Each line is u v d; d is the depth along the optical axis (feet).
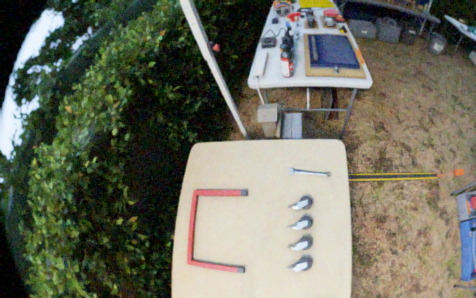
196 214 2.295
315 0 5.288
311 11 4.150
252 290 1.865
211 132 4.920
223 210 2.299
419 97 5.948
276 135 2.774
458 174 4.434
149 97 2.308
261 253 2.052
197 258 2.047
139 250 1.708
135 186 2.234
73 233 0.876
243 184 2.426
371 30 7.321
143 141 2.419
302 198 2.209
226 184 2.444
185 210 2.327
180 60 3.079
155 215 2.636
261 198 2.332
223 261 2.027
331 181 2.353
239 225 2.208
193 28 1.622
